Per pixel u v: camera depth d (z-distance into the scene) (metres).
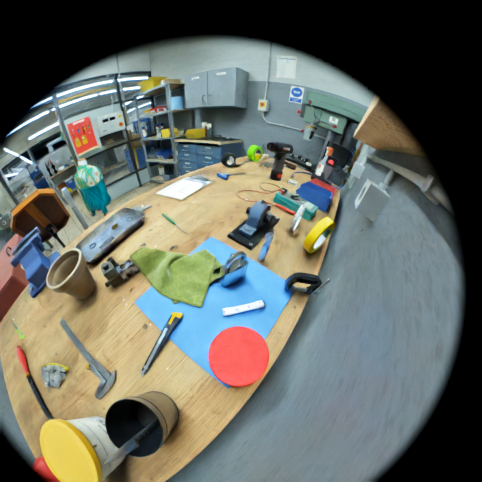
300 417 0.127
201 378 0.246
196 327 0.291
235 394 0.231
